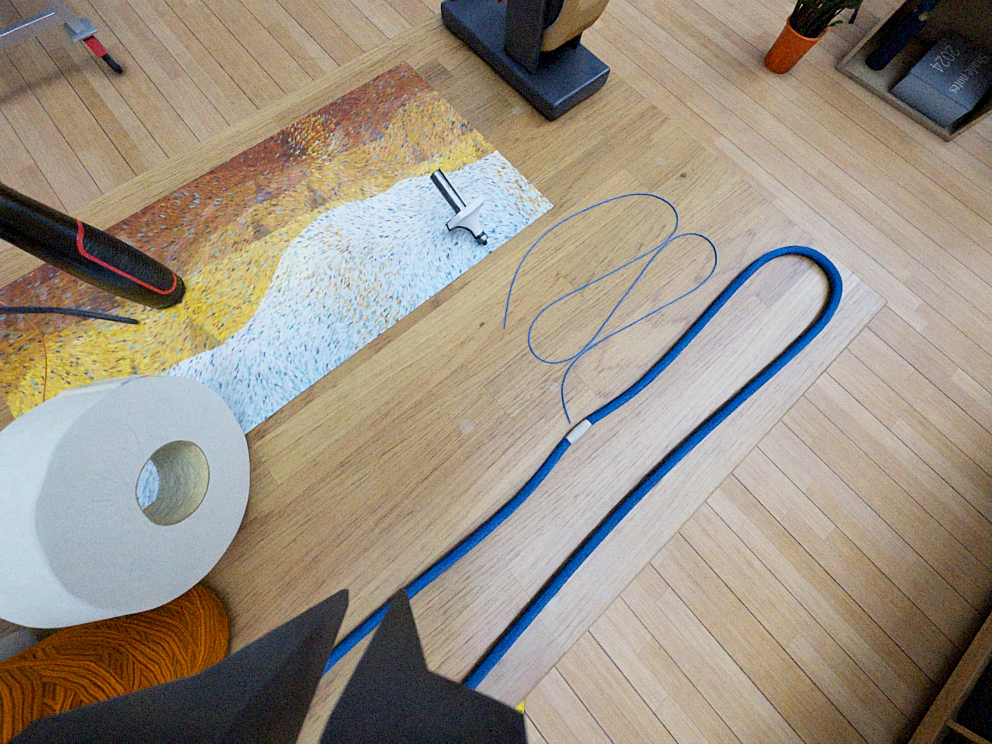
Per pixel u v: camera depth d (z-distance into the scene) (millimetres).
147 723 61
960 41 1398
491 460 280
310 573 255
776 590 949
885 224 1272
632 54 1449
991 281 1226
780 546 978
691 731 861
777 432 1061
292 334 301
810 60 1476
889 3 1588
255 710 67
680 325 317
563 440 282
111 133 1257
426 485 274
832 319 323
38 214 205
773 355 312
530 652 247
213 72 1346
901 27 1343
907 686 901
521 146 362
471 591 256
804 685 894
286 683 78
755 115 1386
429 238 330
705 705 876
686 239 340
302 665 85
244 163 344
